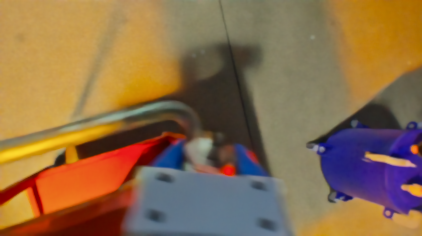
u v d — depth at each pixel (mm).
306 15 1301
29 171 971
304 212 1284
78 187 796
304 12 1298
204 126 1153
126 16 1071
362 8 1394
